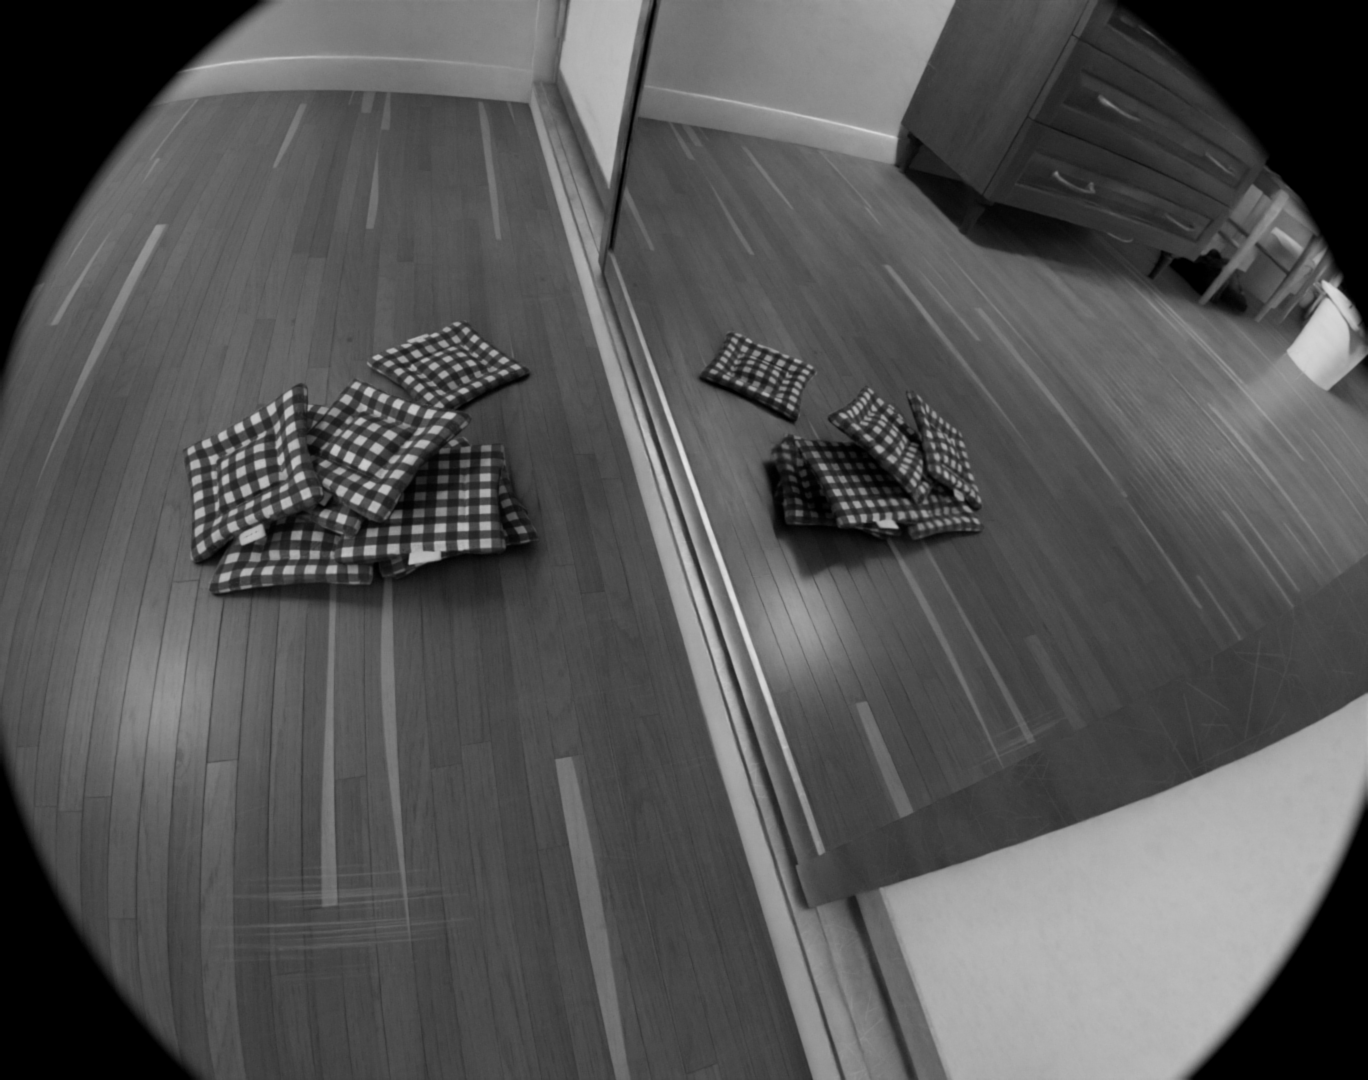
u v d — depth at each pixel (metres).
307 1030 0.355
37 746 0.394
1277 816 0.181
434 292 0.810
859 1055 0.379
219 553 0.527
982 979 0.320
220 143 0.934
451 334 0.752
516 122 1.203
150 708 0.439
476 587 0.574
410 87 1.186
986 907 0.316
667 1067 0.396
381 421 0.559
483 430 0.688
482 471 0.577
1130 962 0.235
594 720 0.529
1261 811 0.186
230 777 0.430
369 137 1.037
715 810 0.510
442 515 0.546
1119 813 0.242
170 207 0.800
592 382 0.779
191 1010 0.338
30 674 0.420
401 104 1.151
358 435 0.545
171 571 0.505
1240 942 0.189
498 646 0.546
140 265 0.715
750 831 0.482
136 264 0.715
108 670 0.444
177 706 0.446
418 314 0.776
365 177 0.950
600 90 0.905
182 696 0.452
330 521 0.516
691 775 0.522
